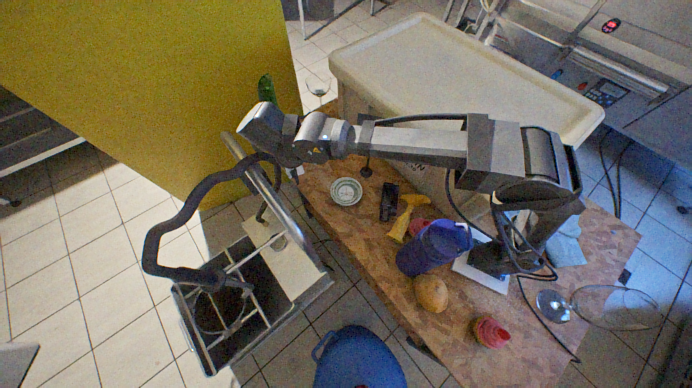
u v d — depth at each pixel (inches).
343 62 22.90
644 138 54.00
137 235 51.85
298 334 43.27
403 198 24.71
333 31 93.31
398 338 43.17
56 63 23.23
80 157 61.82
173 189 44.48
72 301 45.34
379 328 43.92
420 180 24.41
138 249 50.36
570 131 18.99
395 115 20.10
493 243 19.36
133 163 36.24
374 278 21.66
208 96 32.26
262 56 30.75
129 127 31.39
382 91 20.92
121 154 34.17
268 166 50.37
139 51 25.11
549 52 58.50
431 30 26.78
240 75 31.65
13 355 38.13
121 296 45.88
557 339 19.37
